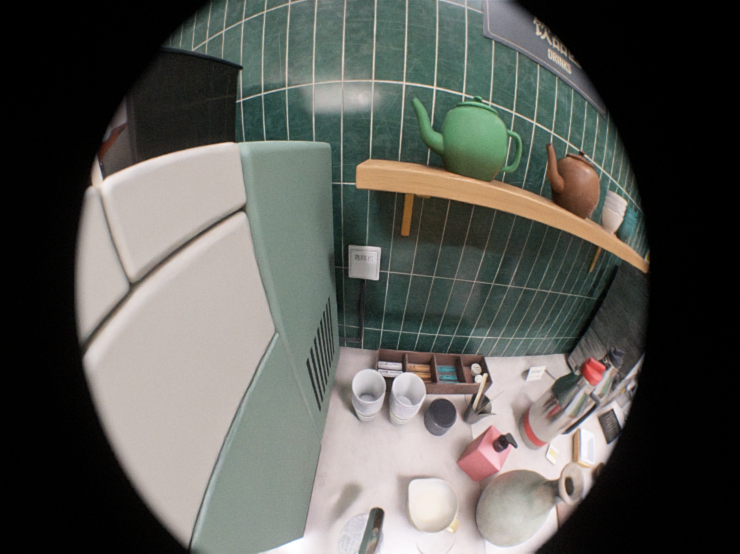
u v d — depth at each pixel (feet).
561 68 0.558
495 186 0.728
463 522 0.900
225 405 0.374
